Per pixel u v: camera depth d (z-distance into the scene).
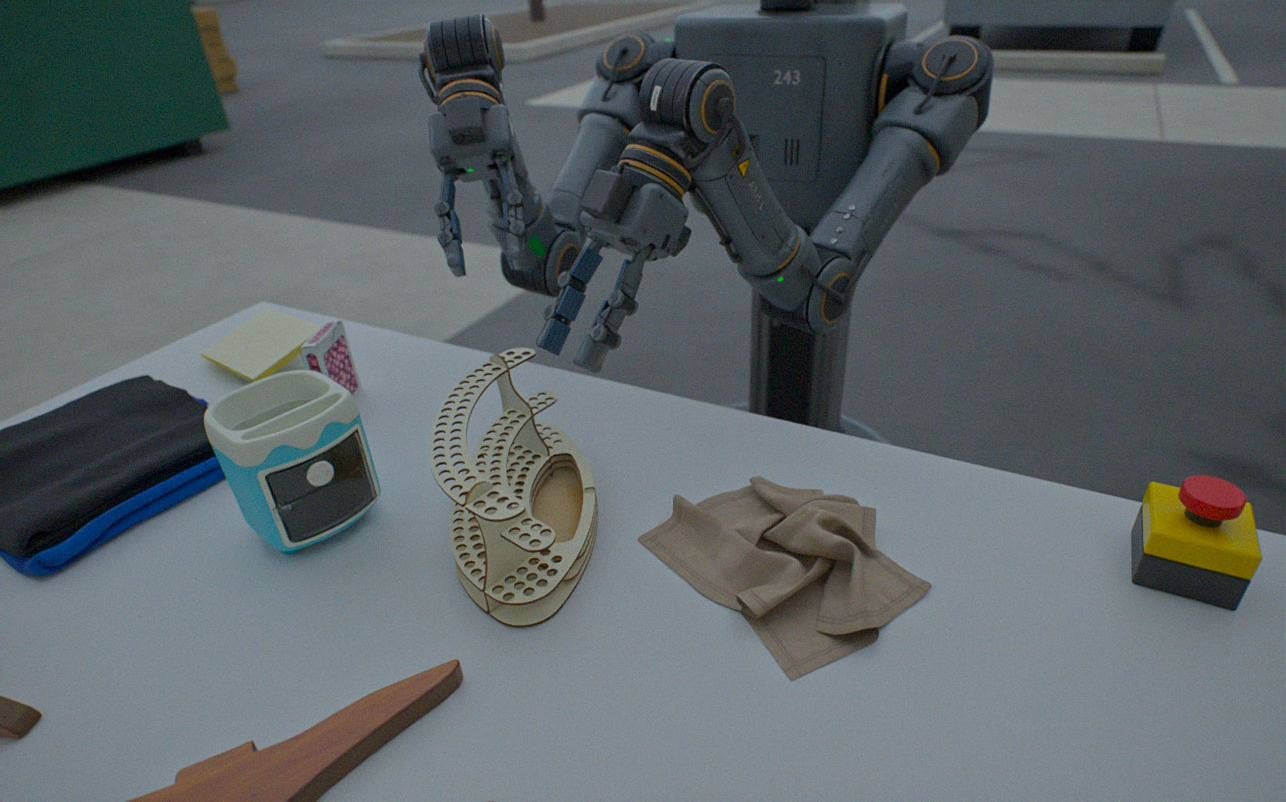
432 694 0.517
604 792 0.468
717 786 0.468
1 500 0.713
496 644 0.569
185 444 0.756
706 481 0.725
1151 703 0.503
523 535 0.571
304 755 0.477
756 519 0.668
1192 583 0.568
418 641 0.575
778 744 0.490
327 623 0.595
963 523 0.659
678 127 0.631
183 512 0.721
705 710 0.513
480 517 0.524
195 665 0.566
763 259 0.781
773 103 1.002
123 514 0.689
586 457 0.767
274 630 0.591
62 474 0.739
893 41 0.977
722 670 0.540
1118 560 0.613
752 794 0.462
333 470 0.626
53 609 0.621
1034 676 0.524
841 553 0.585
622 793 0.467
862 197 0.893
